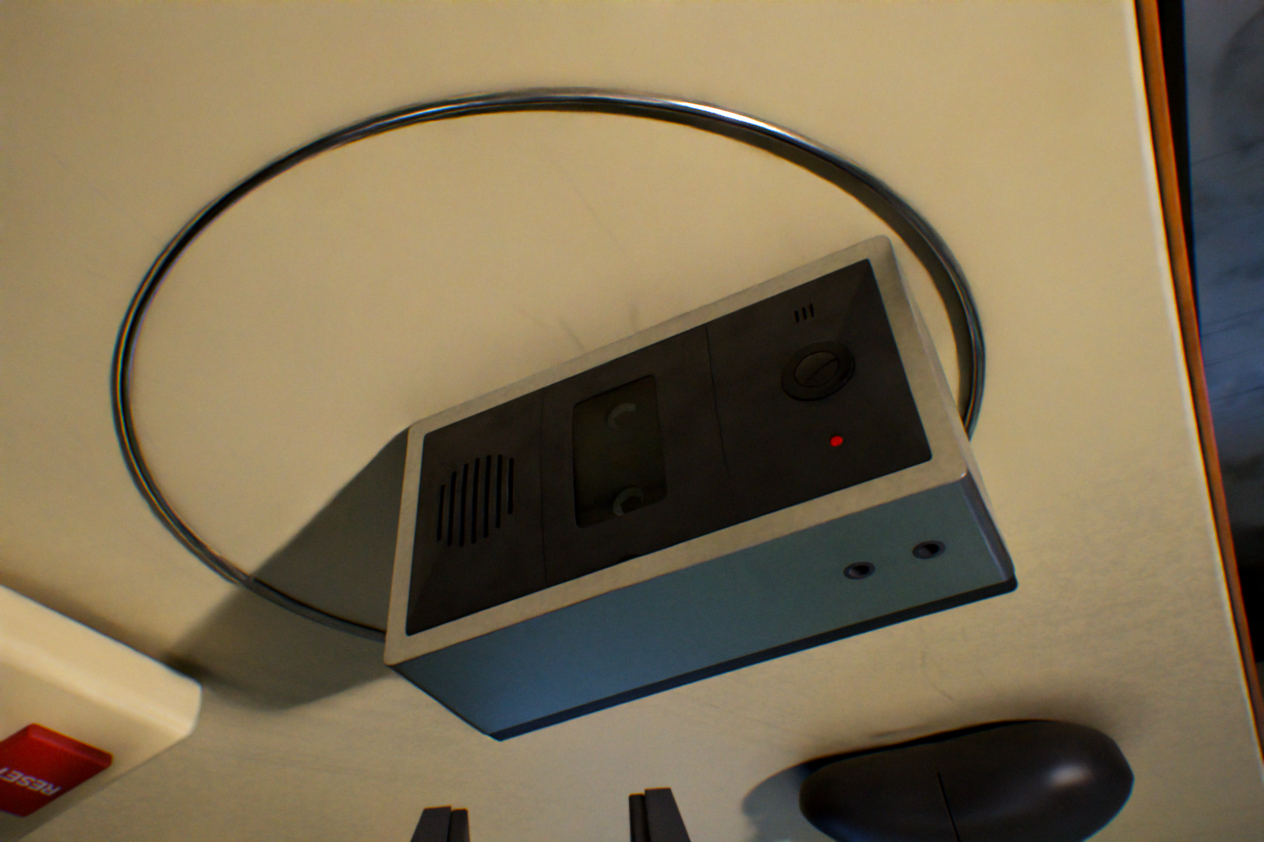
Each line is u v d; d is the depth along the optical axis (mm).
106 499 277
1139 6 199
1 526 282
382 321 239
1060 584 334
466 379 254
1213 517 317
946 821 377
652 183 217
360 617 324
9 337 237
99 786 331
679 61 198
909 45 199
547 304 238
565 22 191
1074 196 227
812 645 225
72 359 243
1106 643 361
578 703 236
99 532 287
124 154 206
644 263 232
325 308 236
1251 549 600
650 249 229
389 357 247
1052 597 339
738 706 380
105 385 249
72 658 301
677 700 375
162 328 237
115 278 227
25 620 294
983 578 209
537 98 198
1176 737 413
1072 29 200
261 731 370
